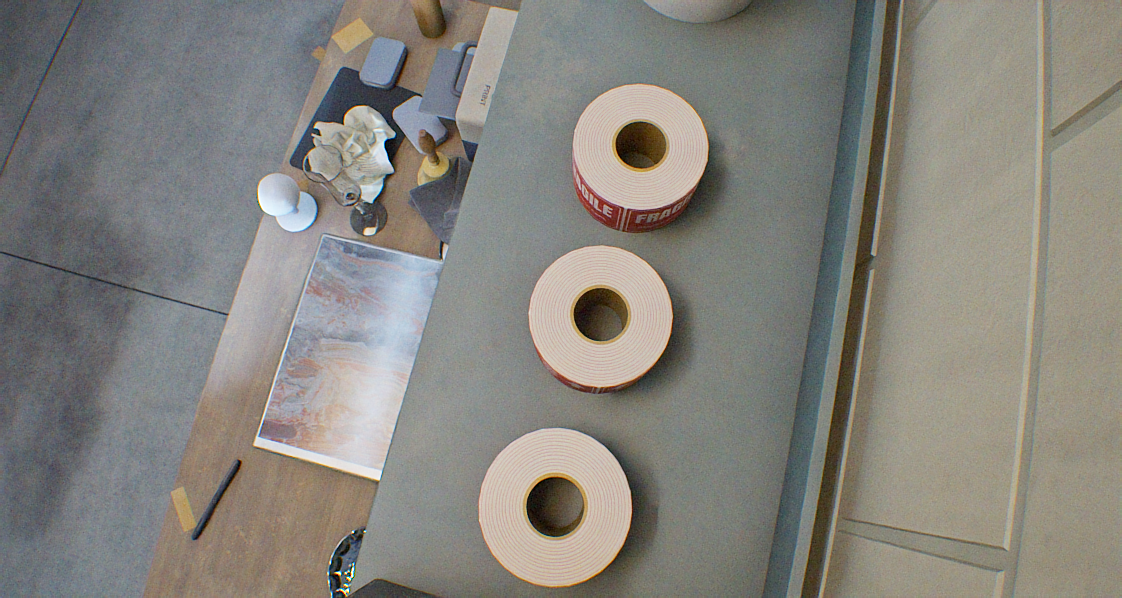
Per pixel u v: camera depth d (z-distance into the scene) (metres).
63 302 1.956
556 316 0.455
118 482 1.838
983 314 0.346
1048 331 0.286
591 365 0.447
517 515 0.425
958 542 0.321
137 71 2.137
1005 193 0.348
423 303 1.000
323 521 1.005
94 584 1.771
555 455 0.434
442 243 1.099
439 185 1.095
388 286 1.005
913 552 0.356
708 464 0.484
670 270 0.516
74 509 1.817
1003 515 0.288
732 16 0.568
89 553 1.790
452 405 0.492
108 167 2.057
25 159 2.065
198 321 1.946
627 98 0.492
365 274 1.009
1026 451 0.286
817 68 0.557
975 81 0.407
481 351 0.501
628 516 0.426
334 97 1.162
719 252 0.520
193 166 2.058
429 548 0.469
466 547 0.470
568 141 0.540
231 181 2.046
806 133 0.543
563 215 0.526
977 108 0.398
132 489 1.834
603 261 0.464
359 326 0.991
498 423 0.489
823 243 0.519
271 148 2.072
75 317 1.946
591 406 0.493
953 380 0.361
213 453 1.026
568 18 0.566
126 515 1.817
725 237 0.523
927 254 0.429
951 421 0.353
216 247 1.998
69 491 1.829
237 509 1.007
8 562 1.777
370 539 0.470
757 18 0.568
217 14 2.185
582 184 0.490
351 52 1.185
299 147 1.140
